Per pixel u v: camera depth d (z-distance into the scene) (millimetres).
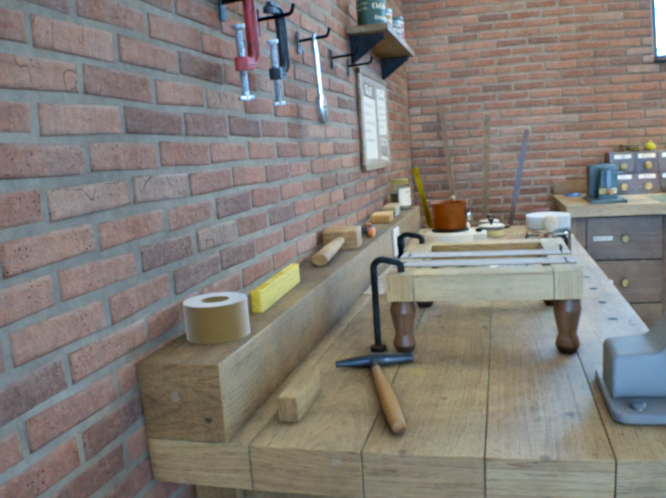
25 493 564
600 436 683
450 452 678
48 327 609
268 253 1218
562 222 1393
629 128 2974
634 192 2852
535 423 731
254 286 1143
